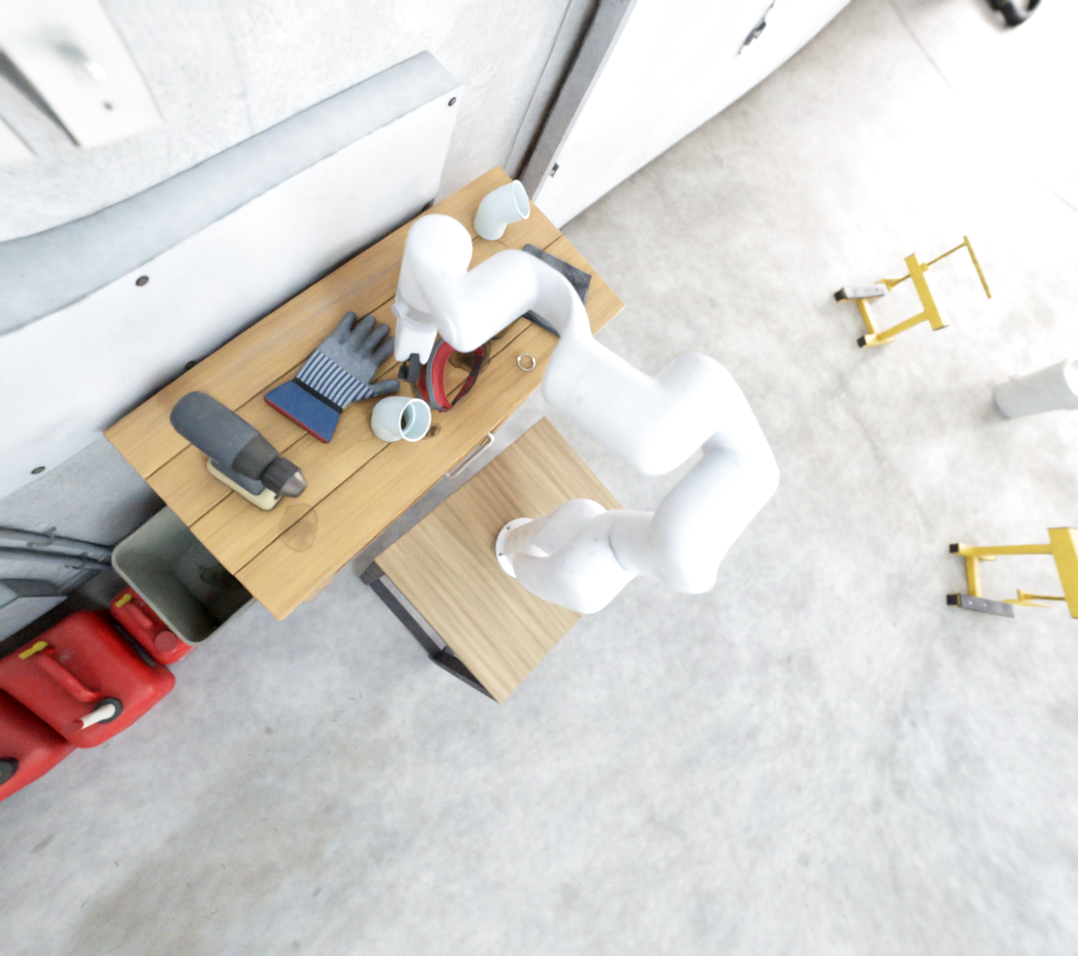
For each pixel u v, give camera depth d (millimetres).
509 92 1155
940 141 3276
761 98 2891
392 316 1014
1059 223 3383
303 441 919
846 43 3196
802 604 2247
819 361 2575
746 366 2428
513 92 1168
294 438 915
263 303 935
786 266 2648
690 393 542
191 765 1502
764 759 2045
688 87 1937
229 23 598
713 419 554
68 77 441
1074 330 3226
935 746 2304
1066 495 2909
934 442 2716
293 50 671
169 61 584
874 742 2215
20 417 696
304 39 671
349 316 967
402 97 812
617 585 730
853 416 2568
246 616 1632
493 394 1042
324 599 1708
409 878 1604
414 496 955
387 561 1043
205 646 1580
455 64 934
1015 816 2327
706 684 2038
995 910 2192
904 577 2457
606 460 2115
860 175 3010
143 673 1355
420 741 1702
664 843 1860
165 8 557
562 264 1136
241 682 1589
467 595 1075
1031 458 2912
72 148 584
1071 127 3533
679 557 560
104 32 436
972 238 3186
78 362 690
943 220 3148
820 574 2308
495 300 627
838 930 1986
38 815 1406
